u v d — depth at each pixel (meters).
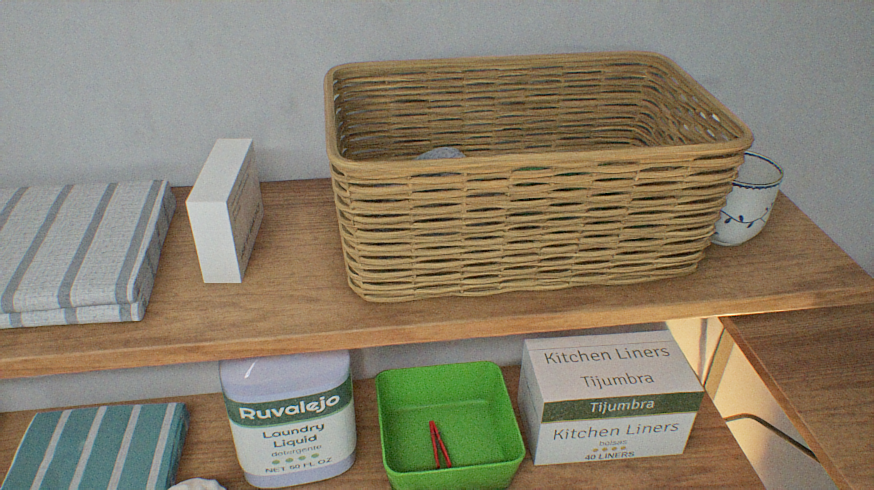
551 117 0.767
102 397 0.975
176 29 0.699
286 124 0.774
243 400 0.770
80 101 0.729
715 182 0.596
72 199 0.705
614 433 0.874
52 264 0.616
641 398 0.841
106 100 0.732
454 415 0.959
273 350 0.604
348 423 0.840
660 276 0.659
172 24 0.696
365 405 0.978
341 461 0.868
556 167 0.561
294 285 0.653
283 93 0.752
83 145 0.757
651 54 0.735
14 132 0.739
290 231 0.726
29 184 0.775
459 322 0.615
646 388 0.846
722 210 0.676
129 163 0.776
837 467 0.801
